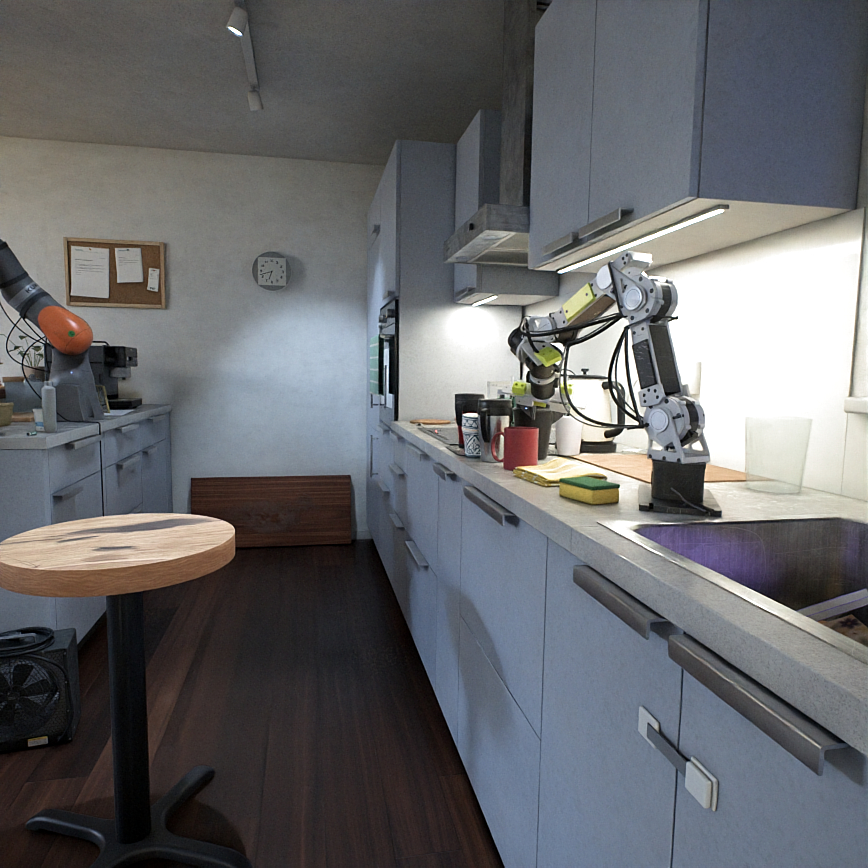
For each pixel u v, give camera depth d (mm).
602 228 1459
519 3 2108
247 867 1436
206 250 3951
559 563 1029
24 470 2054
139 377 3953
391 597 3220
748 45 1122
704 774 648
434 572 2034
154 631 2764
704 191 1135
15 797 1688
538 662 1125
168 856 1456
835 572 1031
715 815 639
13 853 1494
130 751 1449
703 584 694
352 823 1609
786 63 1139
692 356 1702
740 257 1512
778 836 554
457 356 2954
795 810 534
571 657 985
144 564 1235
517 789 1243
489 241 2093
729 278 1552
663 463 1102
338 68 2790
